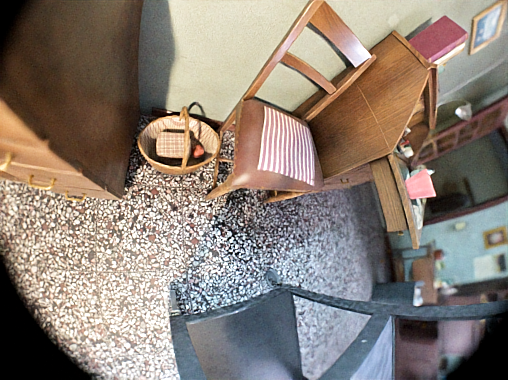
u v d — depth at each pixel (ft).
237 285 2.113
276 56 1.545
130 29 0.864
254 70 2.103
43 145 0.314
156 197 2.040
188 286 1.714
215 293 1.866
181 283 1.683
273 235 2.955
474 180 5.625
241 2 1.215
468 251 2.924
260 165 1.538
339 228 4.270
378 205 6.912
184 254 1.920
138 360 0.717
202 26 1.373
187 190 2.387
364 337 0.660
